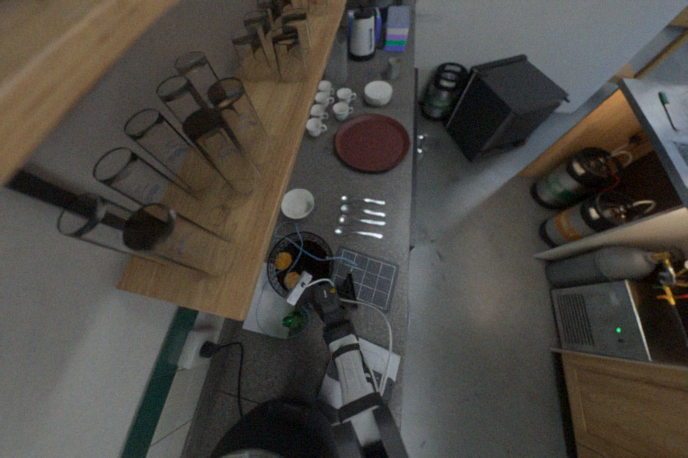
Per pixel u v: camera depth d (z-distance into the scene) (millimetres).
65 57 95
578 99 2028
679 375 761
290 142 438
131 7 119
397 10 1299
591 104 2202
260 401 646
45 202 248
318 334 711
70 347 299
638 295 1020
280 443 393
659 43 2568
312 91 500
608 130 1356
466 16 1661
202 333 536
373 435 314
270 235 370
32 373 259
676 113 967
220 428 625
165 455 498
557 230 1529
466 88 1782
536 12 1544
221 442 437
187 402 556
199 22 441
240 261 340
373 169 943
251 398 651
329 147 1045
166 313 466
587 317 1214
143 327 415
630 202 1269
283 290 775
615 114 1256
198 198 399
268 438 400
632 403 895
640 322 972
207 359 566
